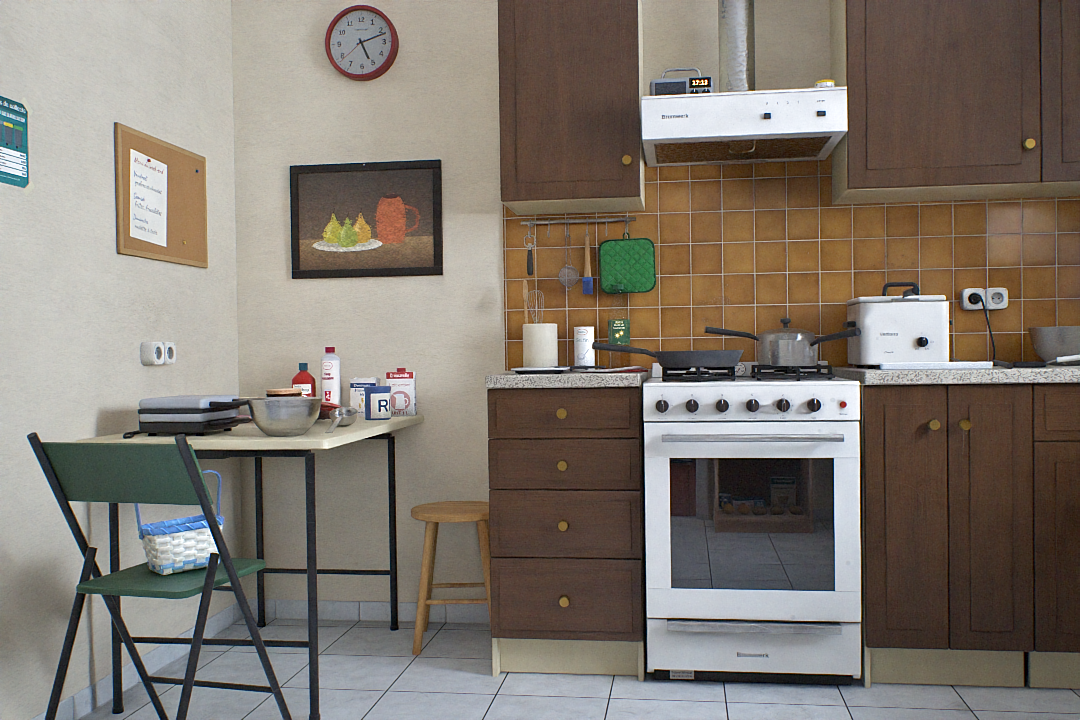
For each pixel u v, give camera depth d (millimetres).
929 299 3053
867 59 3049
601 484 2916
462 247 3574
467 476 3586
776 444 2814
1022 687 2832
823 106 2941
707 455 2840
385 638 3411
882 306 3023
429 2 3575
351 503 3647
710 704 2733
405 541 3622
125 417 2948
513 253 3541
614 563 2915
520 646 3024
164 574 2349
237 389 3690
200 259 3387
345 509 3651
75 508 2701
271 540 3692
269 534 3692
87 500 2299
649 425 2861
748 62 3215
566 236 3514
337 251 3623
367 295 3625
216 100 3552
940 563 2790
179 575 2369
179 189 3252
